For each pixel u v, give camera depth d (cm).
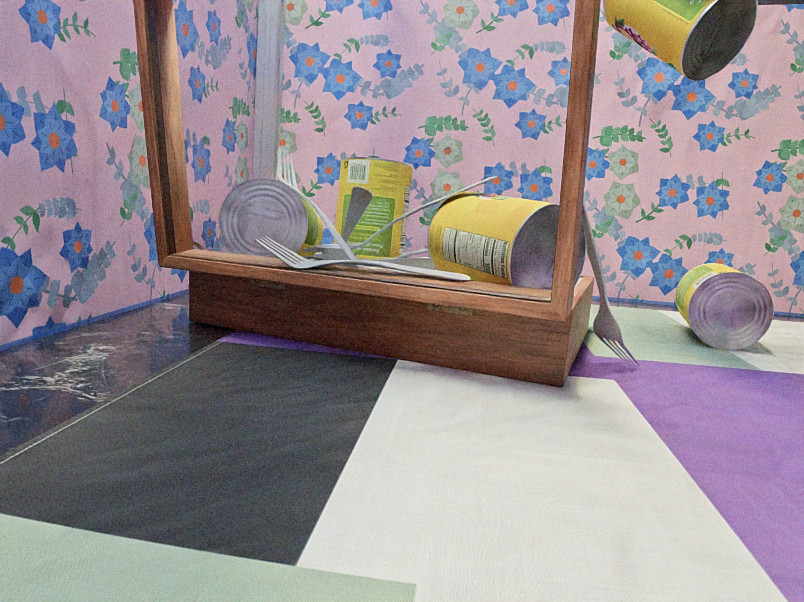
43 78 40.0
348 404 33.0
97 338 43.5
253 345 44.3
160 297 59.5
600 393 37.9
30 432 26.3
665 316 69.7
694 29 41.6
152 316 52.2
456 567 18.6
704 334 53.6
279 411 31.2
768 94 73.5
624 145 77.1
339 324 44.6
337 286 40.1
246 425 29.0
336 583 17.4
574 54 30.1
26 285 40.4
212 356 40.6
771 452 29.4
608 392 38.2
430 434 29.5
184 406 30.9
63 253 44.1
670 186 77.2
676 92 75.0
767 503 23.8
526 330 38.9
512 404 34.8
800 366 48.5
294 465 25.1
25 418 27.8
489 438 29.4
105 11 45.9
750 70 73.3
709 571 18.9
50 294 43.0
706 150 75.8
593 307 72.9
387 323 43.0
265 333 47.6
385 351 43.4
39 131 40.2
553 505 23.0
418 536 20.3
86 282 47.2
